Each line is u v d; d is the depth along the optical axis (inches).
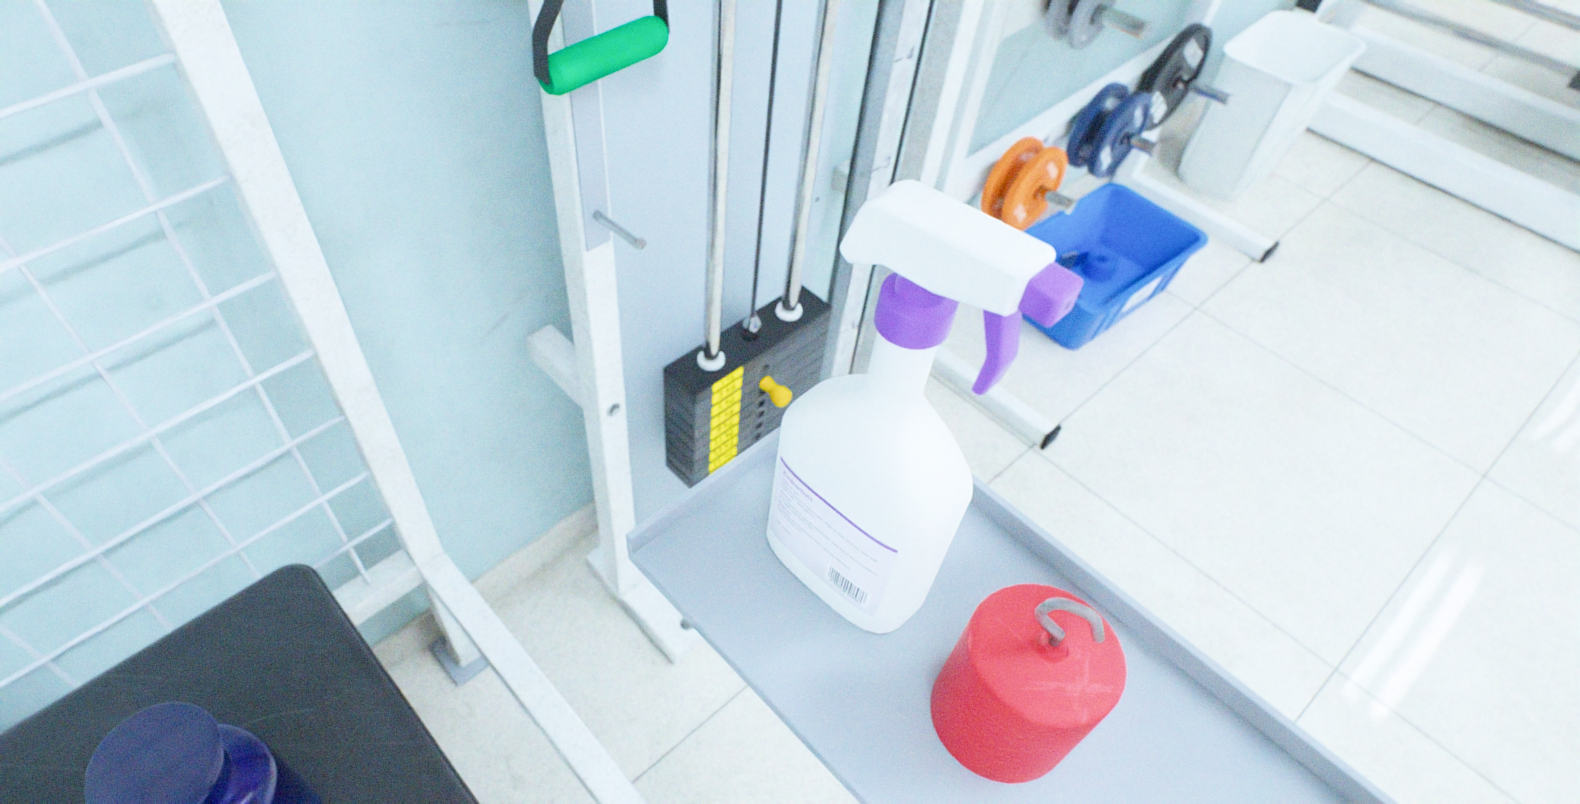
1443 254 82.12
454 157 36.42
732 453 50.75
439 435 46.35
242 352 35.49
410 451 45.64
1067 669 16.64
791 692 19.97
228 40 25.14
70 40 25.43
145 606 36.95
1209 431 69.06
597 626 58.53
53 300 27.11
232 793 24.68
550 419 51.92
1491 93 93.14
